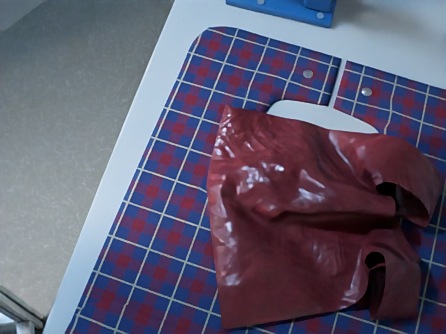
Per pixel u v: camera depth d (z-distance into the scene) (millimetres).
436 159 803
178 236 754
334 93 851
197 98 842
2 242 1681
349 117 834
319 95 846
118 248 746
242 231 728
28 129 1842
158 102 842
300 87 851
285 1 906
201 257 743
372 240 703
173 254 744
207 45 882
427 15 916
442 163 801
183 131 819
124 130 822
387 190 758
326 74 861
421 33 900
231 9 916
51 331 702
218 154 796
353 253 741
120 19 2032
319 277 727
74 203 1736
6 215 1717
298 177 749
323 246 743
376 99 844
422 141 815
